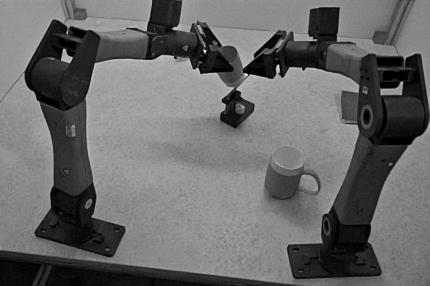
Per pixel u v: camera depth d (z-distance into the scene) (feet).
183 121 3.583
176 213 2.842
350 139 3.472
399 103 1.727
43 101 2.034
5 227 2.716
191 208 2.878
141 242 2.661
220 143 3.386
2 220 2.757
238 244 2.671
